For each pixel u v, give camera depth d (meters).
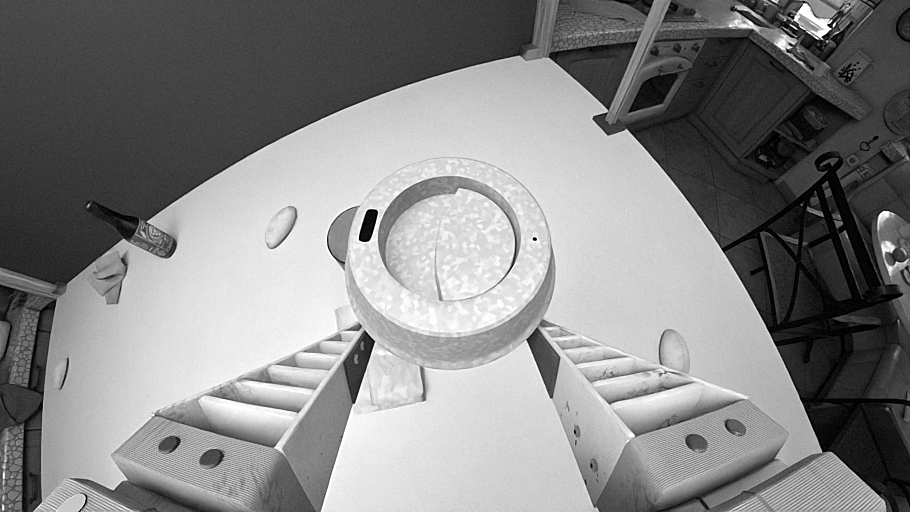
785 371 0.323
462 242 0.087
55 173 0.318
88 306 0.477
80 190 0.384
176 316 0.452
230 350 0.420
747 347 0.354
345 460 0.346
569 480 0.316
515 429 0.355
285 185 0.558
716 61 1.199
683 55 1.052
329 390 0.064
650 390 0.062
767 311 1.165
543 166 0.528
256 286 0.468
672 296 0.409
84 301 0.485
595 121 0.569
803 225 0.660
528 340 0.108
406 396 0.362
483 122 0.585
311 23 0.429
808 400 0.781
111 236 0.527
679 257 0.435
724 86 1.341
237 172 0.595
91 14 0.197
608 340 0.393
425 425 0.365
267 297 0.458
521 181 0.516
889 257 0.510
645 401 0.051
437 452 0.348
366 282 0.077
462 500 0.317
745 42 1.053
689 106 1.600
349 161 0.567
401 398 0.362
